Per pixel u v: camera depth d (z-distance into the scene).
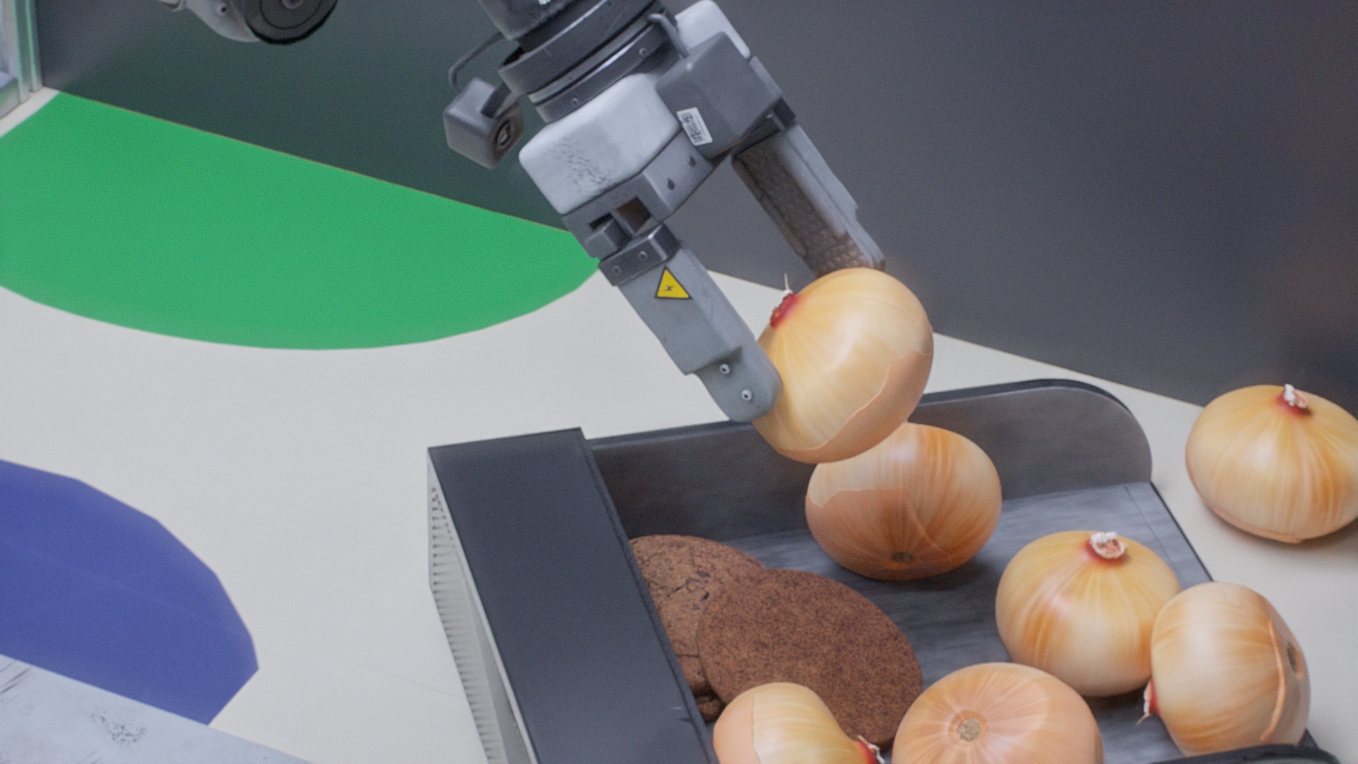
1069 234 1.618
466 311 1.687
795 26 1.622
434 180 1.767
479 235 1.743
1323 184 1.546
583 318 1.685
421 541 1.538
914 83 1.610
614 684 1.342
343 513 1.553
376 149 1.773
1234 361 1.617
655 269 1.284
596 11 1.277
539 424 1.613
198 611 1.493
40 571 1.513
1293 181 1.551
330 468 1.580
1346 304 1.574
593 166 1.281
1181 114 1.558
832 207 1.356
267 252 1.725
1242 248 1.582
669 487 1.504
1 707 1.417
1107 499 1.564
